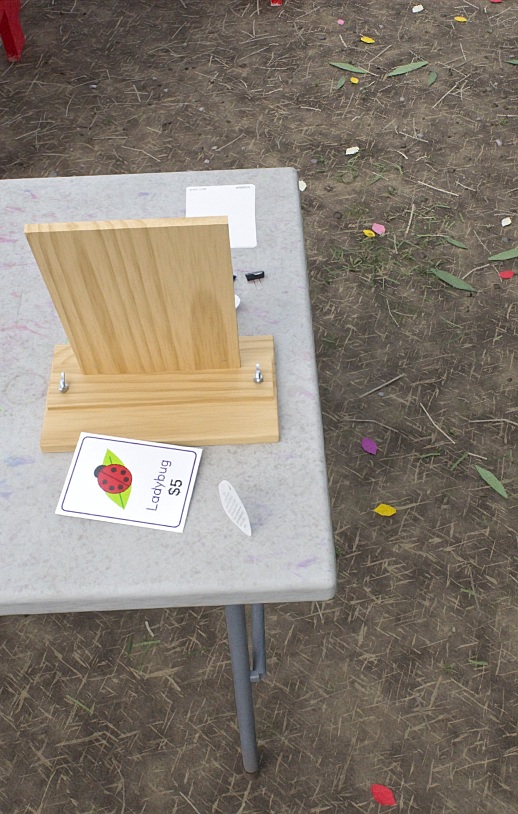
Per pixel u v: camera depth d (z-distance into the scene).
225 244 0.963
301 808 1.583
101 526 1.084
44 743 1.666
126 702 1.711
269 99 2.993
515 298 2.373
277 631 1.795
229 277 1.018
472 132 2.848
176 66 3.137
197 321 1.098
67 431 1.156
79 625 1.814
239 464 1.136
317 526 1.076
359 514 1.963
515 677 1.724
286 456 1.143
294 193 1.480
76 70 3.136
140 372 1.206
